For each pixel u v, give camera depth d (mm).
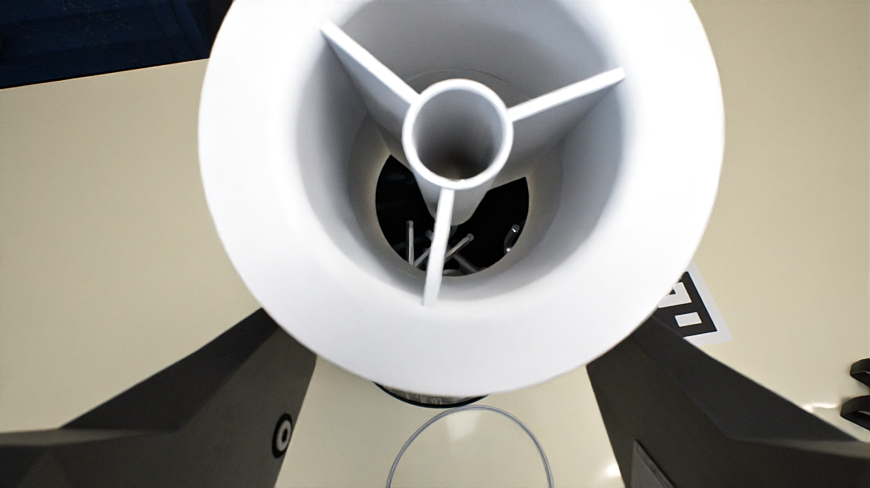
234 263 80
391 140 140
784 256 520
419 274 143
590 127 97
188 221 543
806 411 76
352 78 98
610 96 84
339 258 81
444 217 80
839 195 556
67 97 632
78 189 564
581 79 92
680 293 500
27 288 505
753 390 81
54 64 850
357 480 419
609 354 106
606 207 81
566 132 111
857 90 633
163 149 591
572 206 106
